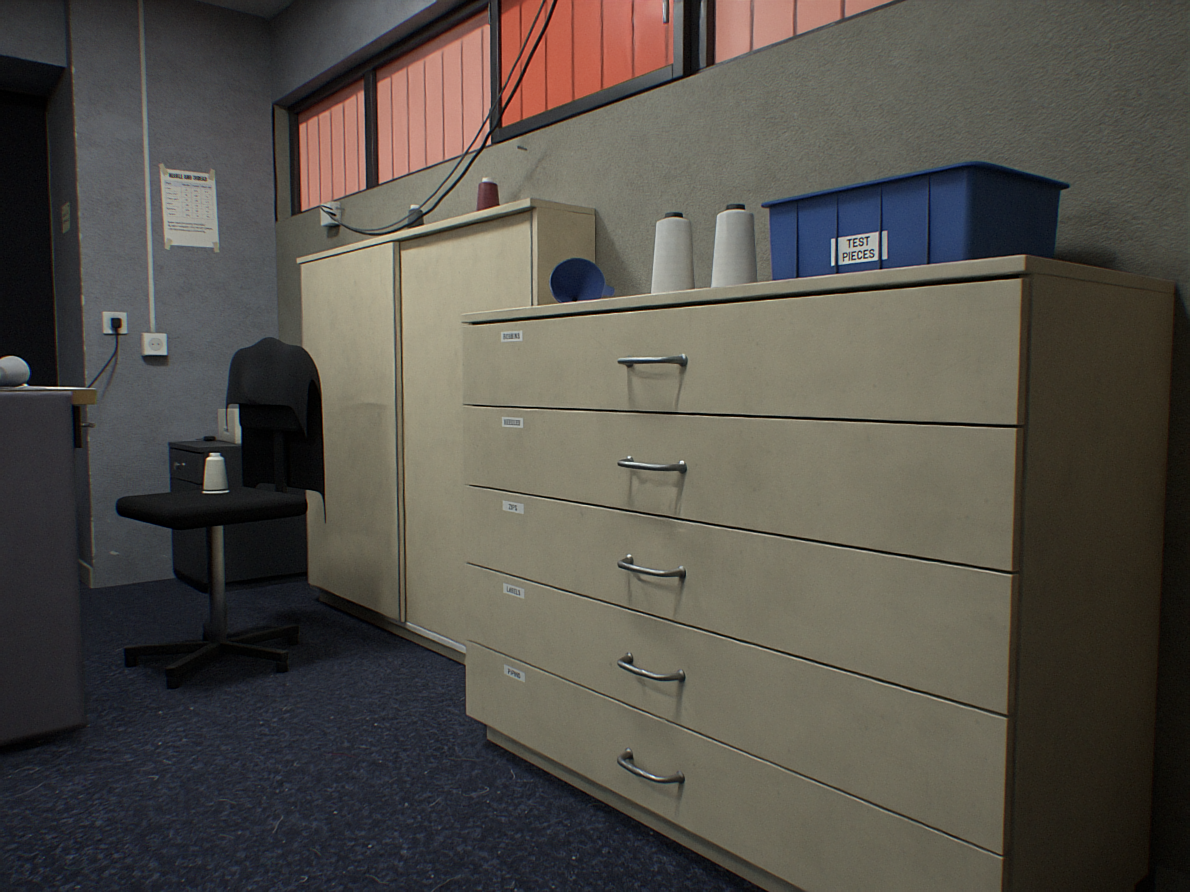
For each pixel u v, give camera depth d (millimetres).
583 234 2317
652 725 1588
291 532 3692
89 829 1676
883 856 1243
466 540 2028
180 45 3707
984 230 1264
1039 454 1106
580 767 1751
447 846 1614
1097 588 1234
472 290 2468
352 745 2060
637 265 2231
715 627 1462
